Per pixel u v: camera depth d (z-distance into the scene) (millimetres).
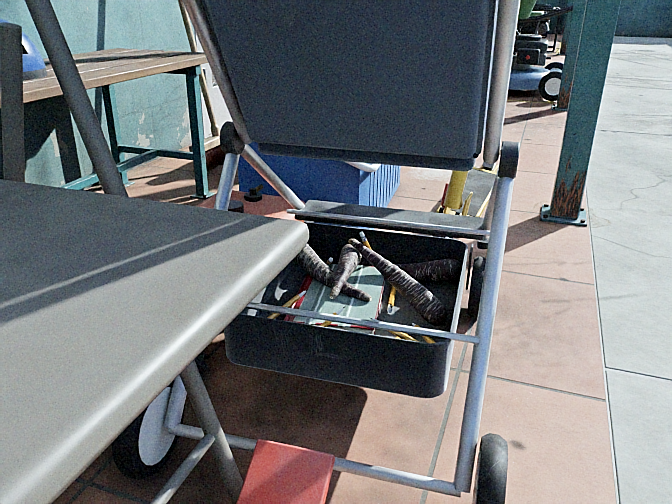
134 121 2174
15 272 402
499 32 639
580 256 1526
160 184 2044
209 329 356
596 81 1579
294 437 912
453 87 702
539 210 1835
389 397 1002
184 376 673
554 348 1140
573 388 1028
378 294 960
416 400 995
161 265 413
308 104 781
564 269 1456
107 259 422
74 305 362
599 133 2785
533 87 3595
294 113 800
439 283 1096
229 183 910
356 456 877
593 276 1424
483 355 754
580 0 3061
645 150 2505
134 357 312
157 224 483
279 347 826
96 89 1966
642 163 2322
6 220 490
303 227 488
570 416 961
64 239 454
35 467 244
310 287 992
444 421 949
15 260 420
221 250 437
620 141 2646
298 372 834
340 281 925
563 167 1694
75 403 277
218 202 900
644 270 1452
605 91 3881
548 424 943
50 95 1240
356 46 689
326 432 923
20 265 412
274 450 710
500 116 744
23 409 273
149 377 306
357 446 895
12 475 238
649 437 916
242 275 403
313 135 826
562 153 1680
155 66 1556
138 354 314
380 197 1702
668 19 7819
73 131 1898
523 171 2218
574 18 3102
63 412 272
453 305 1021
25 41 1319
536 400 997
